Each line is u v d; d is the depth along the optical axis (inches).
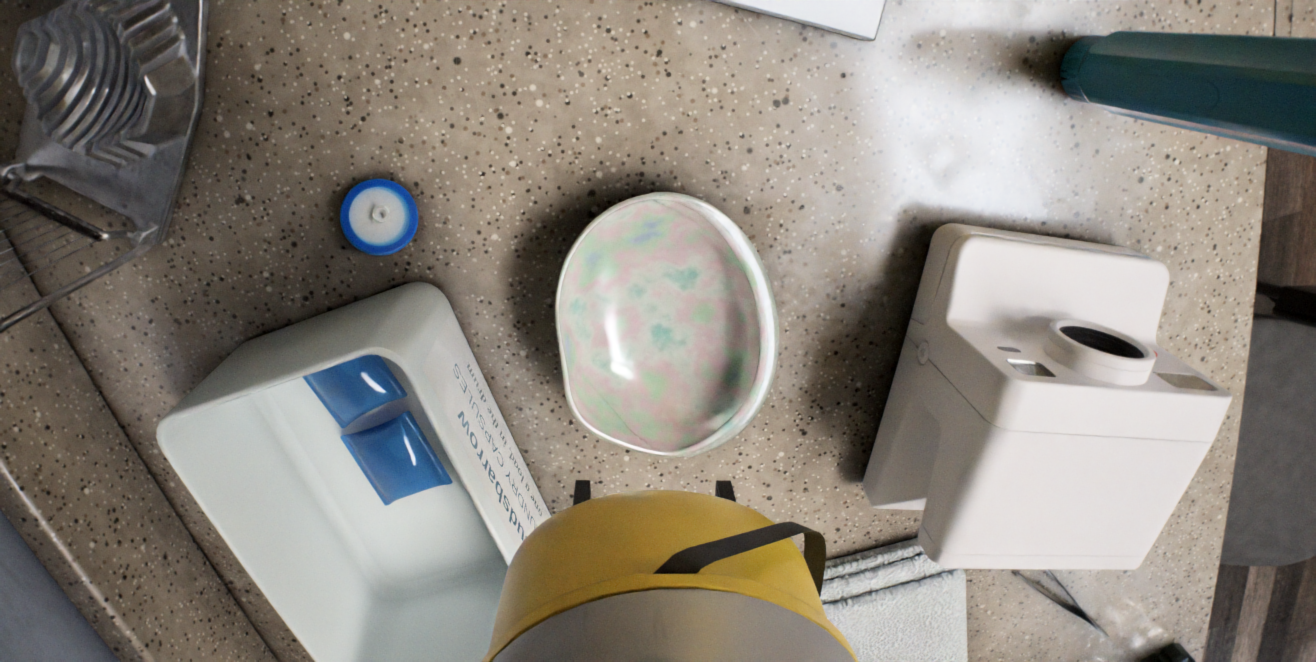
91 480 12.26
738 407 12.73
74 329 12.58
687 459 14.34
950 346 11.51
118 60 10.44
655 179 12.12
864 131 11.96
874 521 15.26
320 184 11.82
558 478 14.37
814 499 14.92
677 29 11.18
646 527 5.94
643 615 4.24
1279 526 39.58
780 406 13.97
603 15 11.03
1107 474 10.57
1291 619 70.63
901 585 15.09
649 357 13.16
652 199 11.23
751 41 11.30
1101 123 12.06
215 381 10.90
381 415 13.43
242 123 11.33
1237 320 13.83
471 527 14.56
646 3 11.00
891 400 13.54
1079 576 16.42
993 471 10.40
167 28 10.36
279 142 11.50
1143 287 11.87
